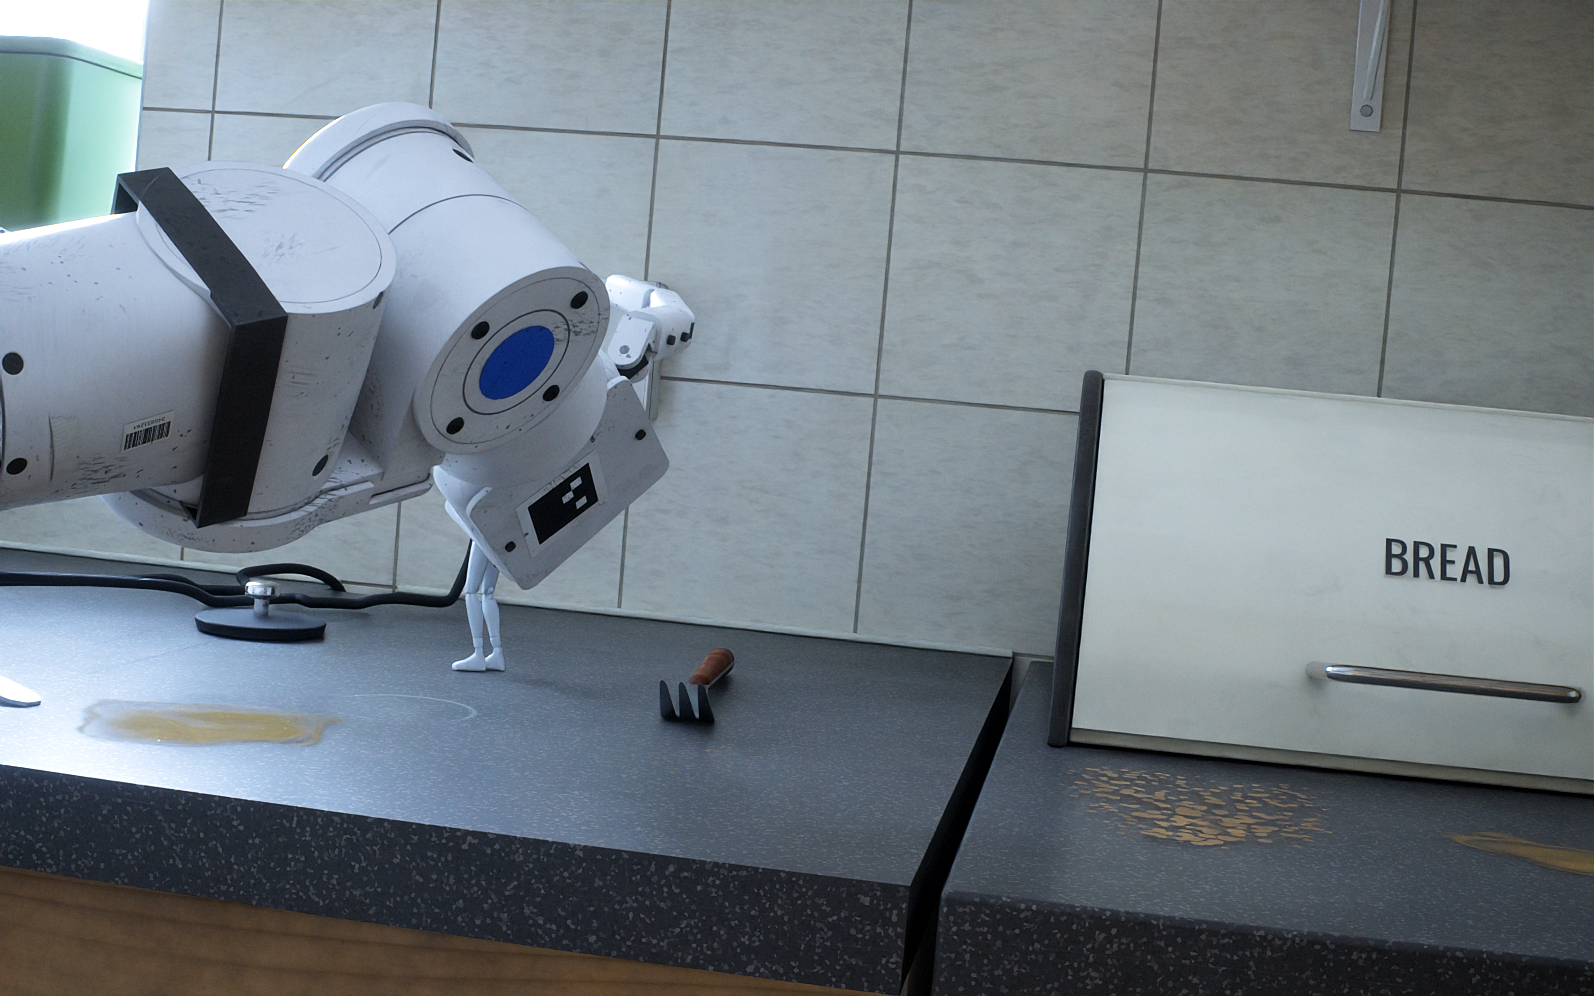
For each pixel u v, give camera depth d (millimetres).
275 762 766
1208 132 1214
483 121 1289
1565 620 926
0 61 1342
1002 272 1240
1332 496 970
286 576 1324
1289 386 1215
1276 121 1206
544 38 1279
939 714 1014
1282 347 1214
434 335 616
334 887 698
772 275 1264
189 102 1323
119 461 557
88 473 551
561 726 894
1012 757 912
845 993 692
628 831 707
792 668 1129
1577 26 1173
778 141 1258
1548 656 921
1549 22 1175
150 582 1144
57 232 552
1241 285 1216
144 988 737
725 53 1260
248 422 576
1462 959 634
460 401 641
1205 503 972
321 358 577
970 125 1238
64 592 1173
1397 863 753
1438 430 1015
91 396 535
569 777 788
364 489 638
